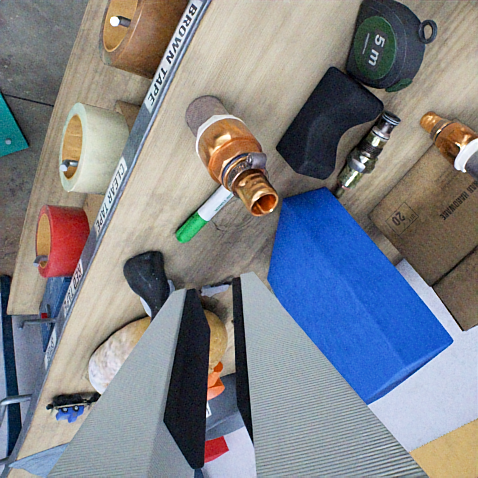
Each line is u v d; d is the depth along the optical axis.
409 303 0.366
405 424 0.788
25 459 0.825
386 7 0.275
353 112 0.329
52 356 0.524
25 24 0.884
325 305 0.434
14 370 1.250
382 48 0.286
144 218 0.386
